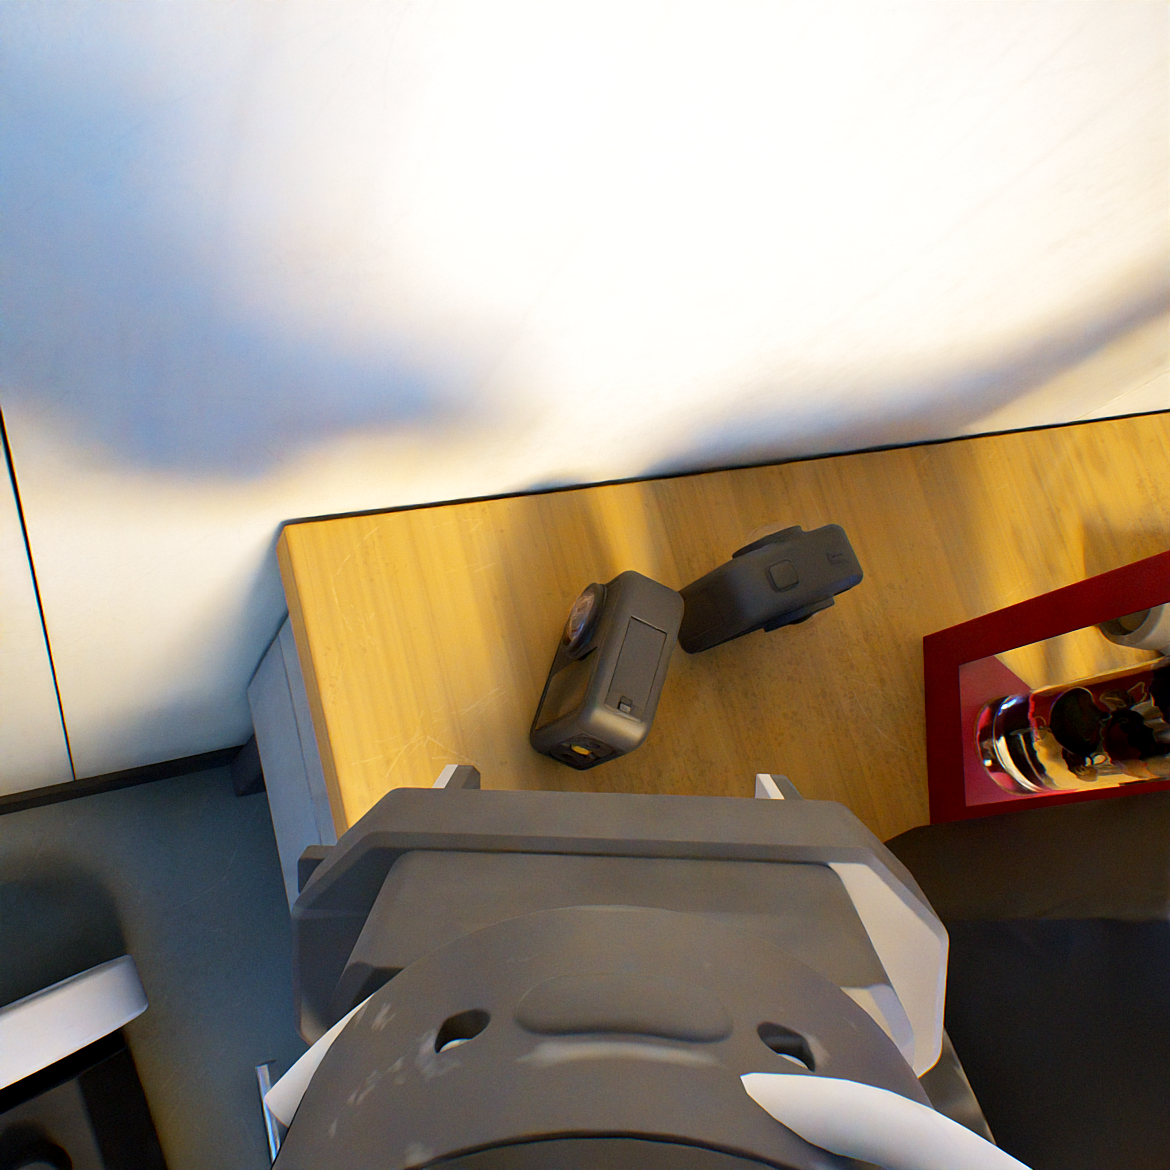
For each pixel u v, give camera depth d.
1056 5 0.235
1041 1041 0.299
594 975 0.116
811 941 0.163
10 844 1.001
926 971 0.192
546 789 0.429
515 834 0.194
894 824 0.487
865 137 0.264
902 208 0.305
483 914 0.170
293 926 0.199
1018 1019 0.304
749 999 0.118
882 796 0.489
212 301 0.258
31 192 0.207
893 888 0.190
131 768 0.987
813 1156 0.096
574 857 0.191
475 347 0.318
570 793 0.214
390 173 0.228
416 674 0.422
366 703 0.411
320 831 0.561
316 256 0.250
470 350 0.319
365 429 0.356
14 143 0.194
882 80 0.243
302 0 0.179
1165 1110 0.270
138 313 0.255
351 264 0.257
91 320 0.253
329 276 0.260
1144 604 0.410
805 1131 0.098
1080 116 0.283
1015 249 0.354
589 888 0.179
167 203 0.219
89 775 0.961
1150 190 0.339
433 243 0.258
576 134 0.231
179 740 0.901
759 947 0.131
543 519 0.463
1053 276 0.387
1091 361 0.505
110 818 1.037
